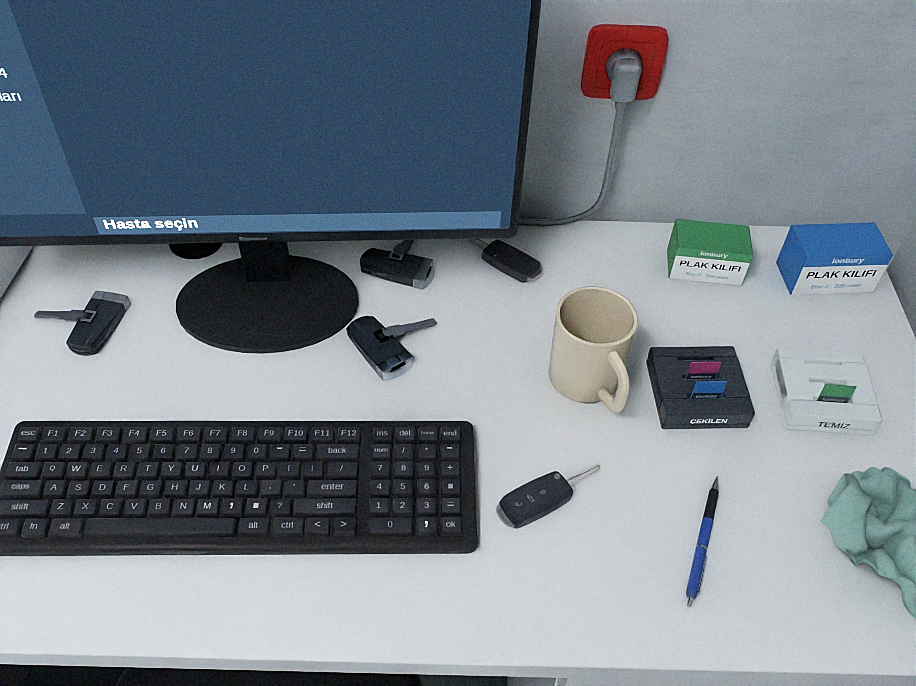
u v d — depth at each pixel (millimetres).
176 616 761
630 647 755
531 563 803
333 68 770
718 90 991
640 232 1099
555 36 944
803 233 1016
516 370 950
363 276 1035
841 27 932
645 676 755
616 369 851
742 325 1002
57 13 719
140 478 828
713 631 766
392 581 788
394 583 787
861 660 753
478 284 1032
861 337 995
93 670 1297
